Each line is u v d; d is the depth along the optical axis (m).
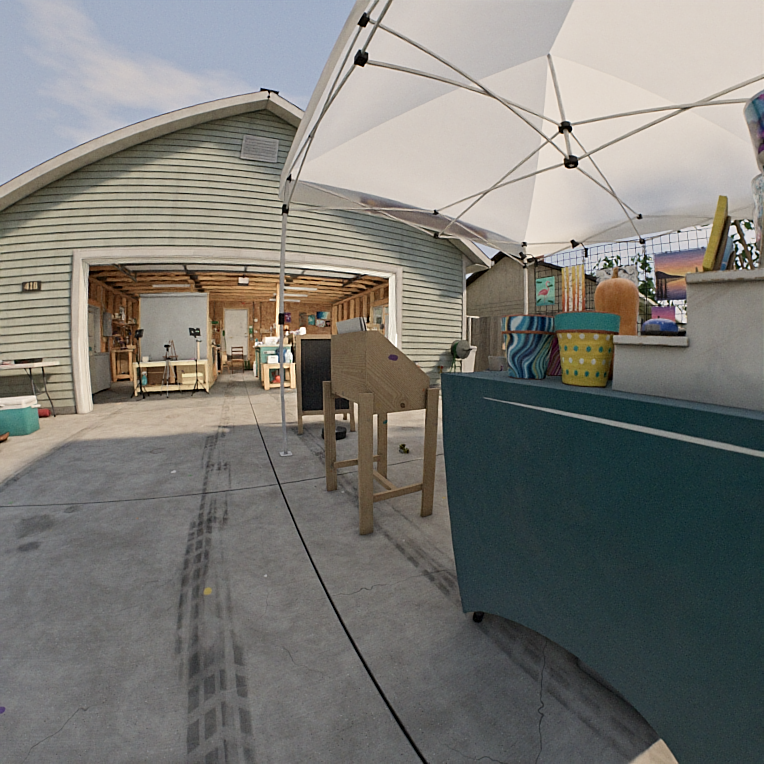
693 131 1.080
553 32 0.961
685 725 0.192
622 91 1.169
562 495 0.392
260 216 3.854
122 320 6.926
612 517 0.320
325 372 2.828
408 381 1.234
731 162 1.057
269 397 4.699
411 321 5.255
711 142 1.052
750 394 0.205
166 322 5.000
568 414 0.370
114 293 6.805
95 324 5.735
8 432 1.790
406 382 1.230
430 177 2.115
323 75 0.957
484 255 5.514
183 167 3.209
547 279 2.852
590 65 1.132
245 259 3.877
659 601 0.257
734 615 0.168
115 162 2.728
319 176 1.993
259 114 3.533
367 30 0.773
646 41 0.698
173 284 7.037
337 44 0.797
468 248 5.405
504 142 1.853
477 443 0.545
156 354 4.973
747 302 0.200
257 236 3.886
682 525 0.235
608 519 0.326
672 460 0.247
